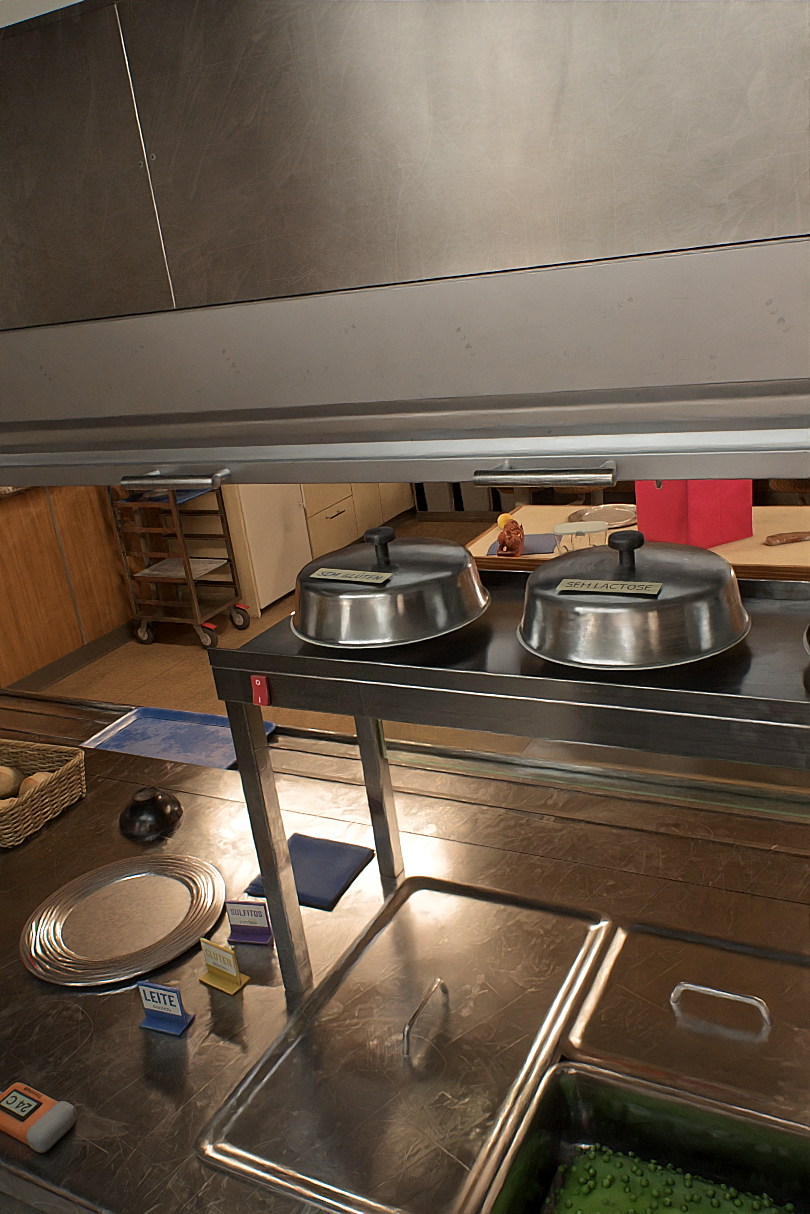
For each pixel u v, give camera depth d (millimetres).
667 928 1320
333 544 6072
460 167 1199
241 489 5253
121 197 1442
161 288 1467
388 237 1274
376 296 1216
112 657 5175
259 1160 1065
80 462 1683
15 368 1542
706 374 1068
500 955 1319
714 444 1186
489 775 1922
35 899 1583
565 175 1146
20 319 1617
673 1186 1037
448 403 1334
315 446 1458
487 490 6660
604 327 1101
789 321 1012
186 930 1435
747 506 3260
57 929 1488
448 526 6721
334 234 1308
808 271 989
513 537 3326
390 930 1397
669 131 1081
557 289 1110
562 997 1233
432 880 1487
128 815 1736
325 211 1303
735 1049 1123
